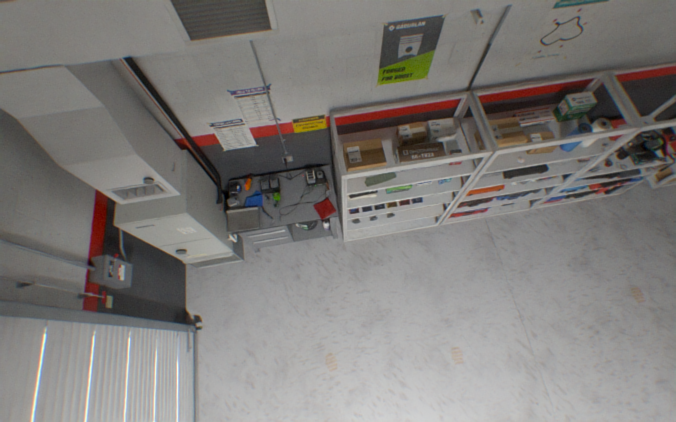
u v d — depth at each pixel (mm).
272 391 3703
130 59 2100
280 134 3121
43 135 2003
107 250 2799
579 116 3246
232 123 2897
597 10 2459
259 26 1642
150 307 3292
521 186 3738
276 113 2878
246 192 3624
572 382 3706
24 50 1549
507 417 3588
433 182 3387
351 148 2917
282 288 4122
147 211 2731
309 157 3619
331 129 3103
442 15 2267
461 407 3627
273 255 4279
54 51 1579
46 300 2137
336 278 4161
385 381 3728
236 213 3529
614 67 3113
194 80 2404
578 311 3985
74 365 2181
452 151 3019
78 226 2518
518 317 3967
